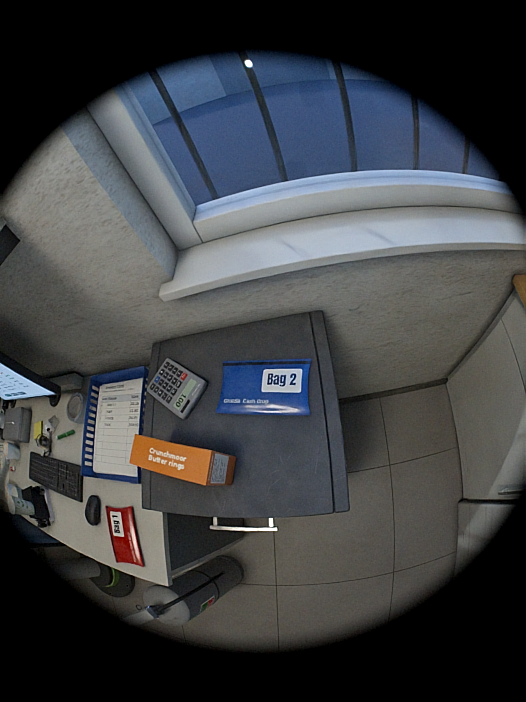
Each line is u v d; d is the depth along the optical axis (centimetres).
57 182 26.8
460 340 79.7
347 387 114.2
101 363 83.3
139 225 41.1
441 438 110.4
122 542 57.8
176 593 60.8
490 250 41.0
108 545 59.7
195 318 64.0
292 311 63.3
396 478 109.8
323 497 44.4
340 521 108.5
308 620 83.8
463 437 92.7
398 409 124.4
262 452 51.5
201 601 65.4
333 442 48.6
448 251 43.9
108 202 33.4
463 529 76.1
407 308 62.7
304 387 53.9
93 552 59.1
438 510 94.4
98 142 27.6
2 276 40.1
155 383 64.0
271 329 63.2
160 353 69.4
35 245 36.4
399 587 80.2
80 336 67.2
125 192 36.6
